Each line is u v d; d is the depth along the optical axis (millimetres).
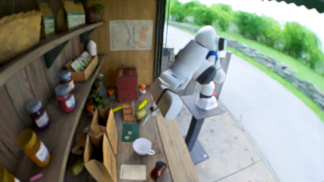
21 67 160
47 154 261
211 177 1290
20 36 159
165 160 667
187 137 1503
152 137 804
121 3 895
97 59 895
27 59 177
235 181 1197
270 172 1189
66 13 404
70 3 420
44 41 287
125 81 1011
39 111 348
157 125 902
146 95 1197
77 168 513
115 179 518
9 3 161
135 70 1124
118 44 1072
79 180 493
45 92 467
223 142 1755
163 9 982
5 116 208
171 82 404
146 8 956
